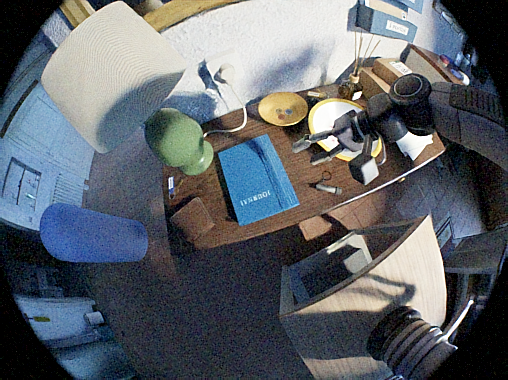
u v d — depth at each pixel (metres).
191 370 0.760
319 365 0.226
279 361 0.736
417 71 0.285
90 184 1.904
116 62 0.098
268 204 0.357
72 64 0.055
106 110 0.125
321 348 0.255
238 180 0.391
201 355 0.840
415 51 0.224
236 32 0.263
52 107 0.996
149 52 0.126
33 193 0.748
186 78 0.349
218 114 0.516
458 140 0.053
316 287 0.733
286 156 0.406
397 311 0.220
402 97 0.096
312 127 0.365
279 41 0.306
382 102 0.125
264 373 0.695
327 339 0.263
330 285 0.718
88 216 0.763
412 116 0.098
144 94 0.148
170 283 1.136
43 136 0.904
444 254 0.633
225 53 0.295
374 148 0.319
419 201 0.901
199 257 1.171
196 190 0.428
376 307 0.262
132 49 0.104
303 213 0.353
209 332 0.932
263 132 0.444
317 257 0.875
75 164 1.698
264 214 0.352
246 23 0.244
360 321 0.260
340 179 0.358
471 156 0.643
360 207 1.042
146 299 1.112
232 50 0.294
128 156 1.780
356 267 0.715
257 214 0.355
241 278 1.060
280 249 1.078
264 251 1.096
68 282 1.420
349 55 0.353
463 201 0.665
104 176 1.822
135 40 0.101
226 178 0.399
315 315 0.302
